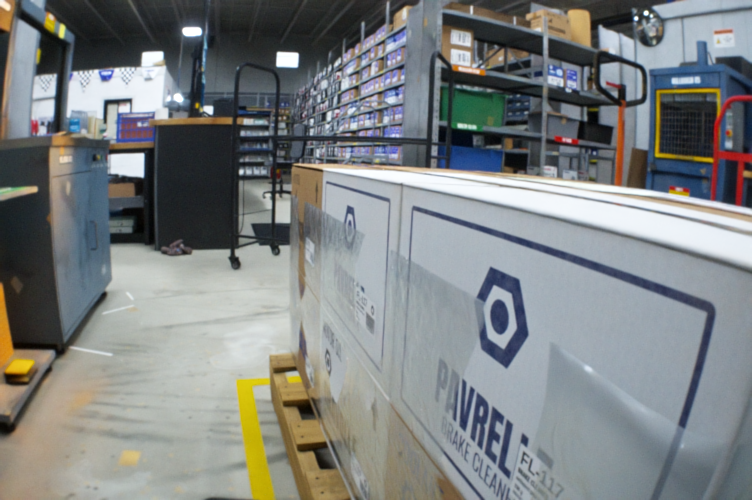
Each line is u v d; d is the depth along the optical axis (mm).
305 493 817
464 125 3168
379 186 567
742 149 2745
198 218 3320
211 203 3330
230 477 964
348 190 702
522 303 302
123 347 1585
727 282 154
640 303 203
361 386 660
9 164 1216
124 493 834
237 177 3355
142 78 8032
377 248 577
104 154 2018
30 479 777
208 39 12630
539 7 5108
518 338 305
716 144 1829
